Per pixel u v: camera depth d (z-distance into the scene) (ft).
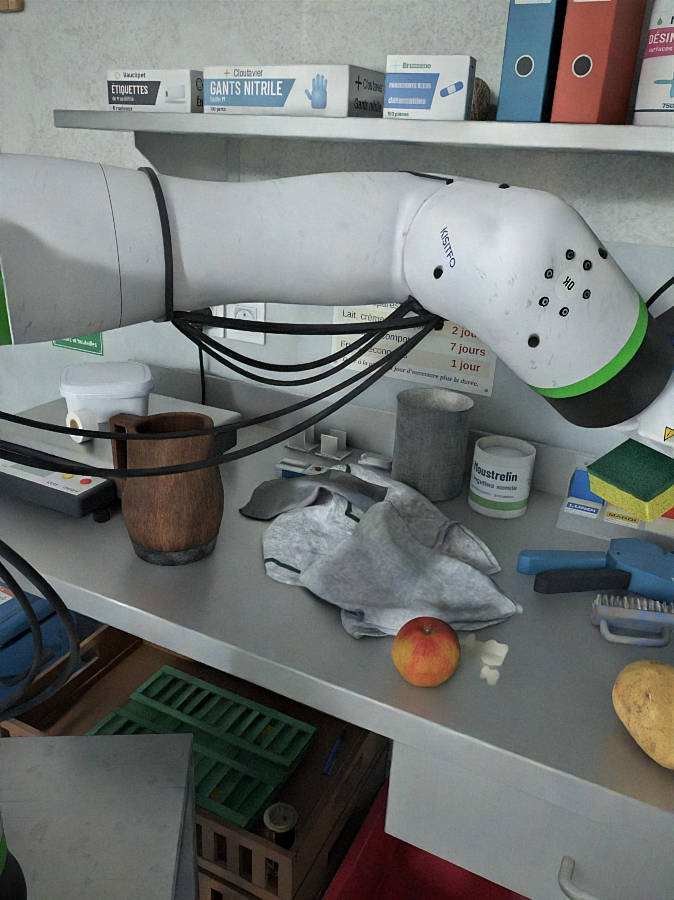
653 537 3.332
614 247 3.418
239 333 4.517
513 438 3.712
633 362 1.699
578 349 1.624
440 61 2.892
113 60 4.332
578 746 2.215
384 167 3.795
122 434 1.528
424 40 3.508
